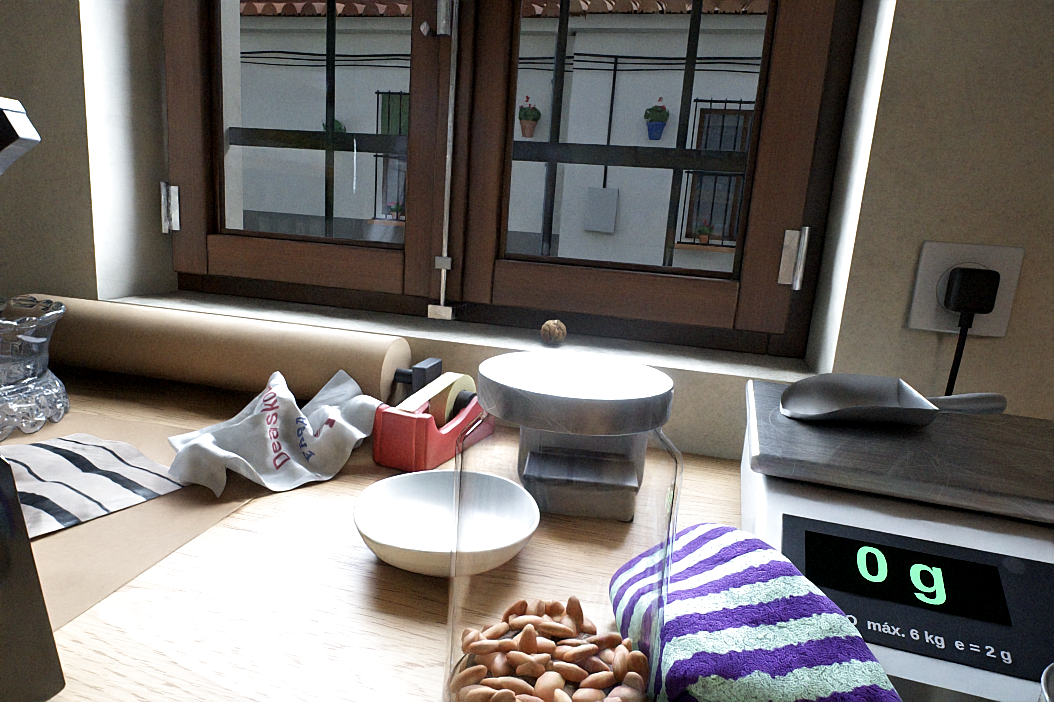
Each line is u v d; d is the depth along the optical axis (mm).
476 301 843
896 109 613
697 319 782
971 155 607
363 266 871
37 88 833
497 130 796
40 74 828
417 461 597
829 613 313
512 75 798
